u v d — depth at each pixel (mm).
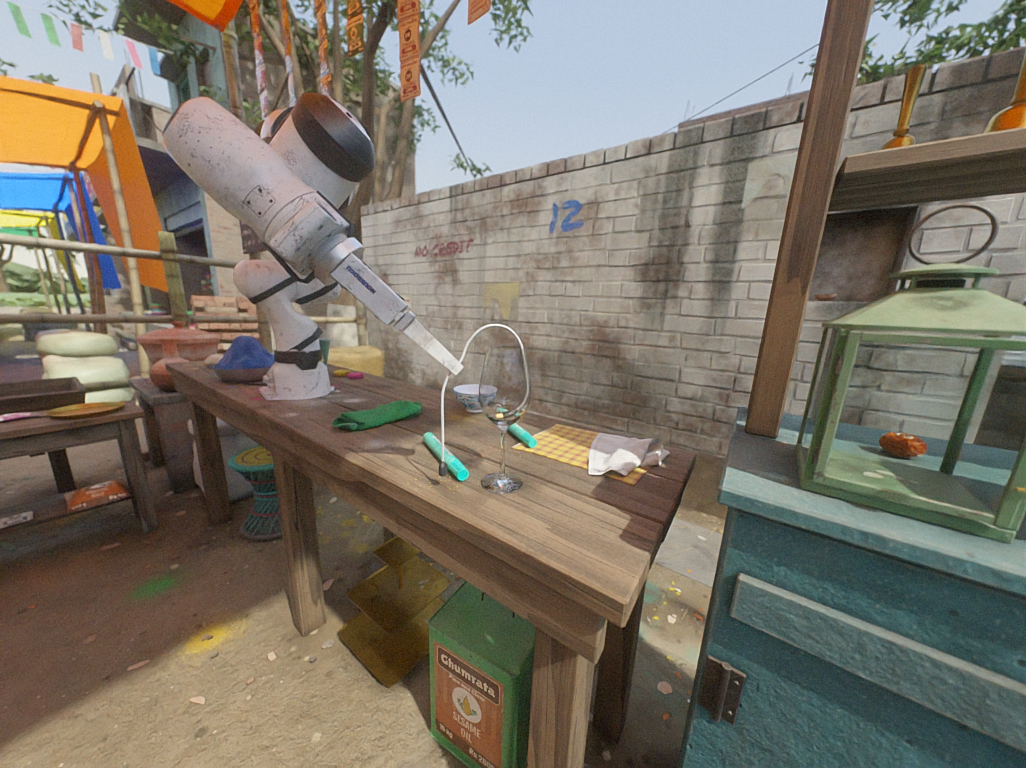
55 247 1859
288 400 971
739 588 339
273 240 333
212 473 1517
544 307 2215
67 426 1260
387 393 1099
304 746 802
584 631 386
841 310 1406
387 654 992
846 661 298
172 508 1677
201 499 1763
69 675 928
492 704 699
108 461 2117
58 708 853
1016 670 248
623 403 2011
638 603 748
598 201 1909
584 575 369
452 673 747
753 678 354
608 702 826
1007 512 257
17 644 1002
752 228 1535
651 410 1918
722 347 1673
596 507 501
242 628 1079
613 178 1843
